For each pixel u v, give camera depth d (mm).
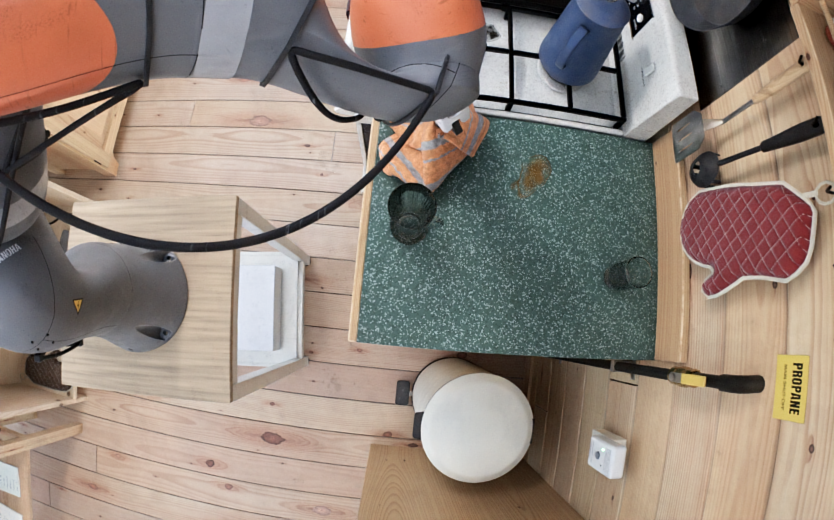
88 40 213
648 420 774
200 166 1779
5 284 412
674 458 660
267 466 1590
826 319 385
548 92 865
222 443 1603
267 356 1513
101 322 601
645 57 746
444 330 778
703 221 622
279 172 1772
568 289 789
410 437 1612
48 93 223
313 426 1617
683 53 659
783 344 458
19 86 199
